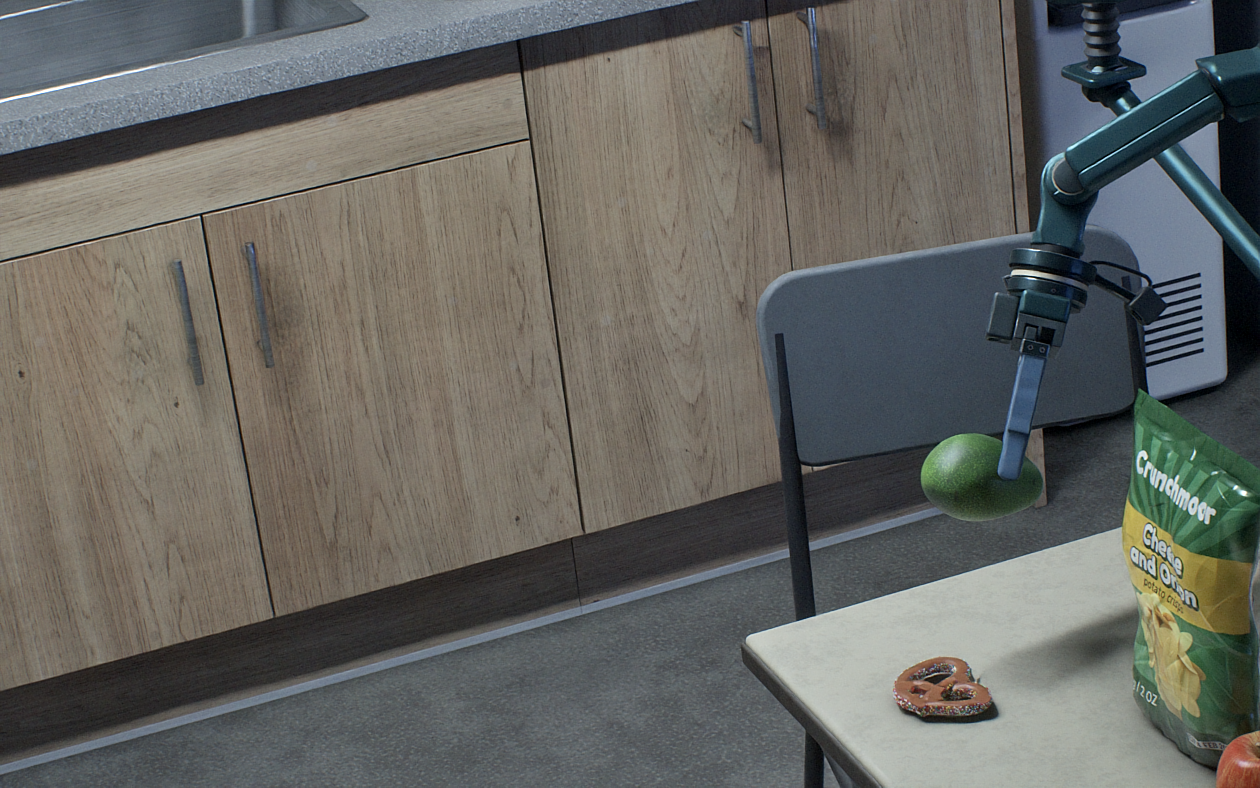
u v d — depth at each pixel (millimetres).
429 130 3713
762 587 4124
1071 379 2921
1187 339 4487
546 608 4088
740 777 3657
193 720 3945
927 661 2319
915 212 4013
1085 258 2896
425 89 3692
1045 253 2280
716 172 3881
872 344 2885
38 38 3950
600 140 3804
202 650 3916
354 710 3927
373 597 3983
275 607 3862
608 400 3938
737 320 3969
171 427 3722
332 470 3825
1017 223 4079
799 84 3882
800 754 3692
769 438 4050
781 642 2409
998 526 4215
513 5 3673
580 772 3712
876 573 4124
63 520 3710
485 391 3867
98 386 3667
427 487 3884
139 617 3795
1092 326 2912
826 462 2905
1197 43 4312
